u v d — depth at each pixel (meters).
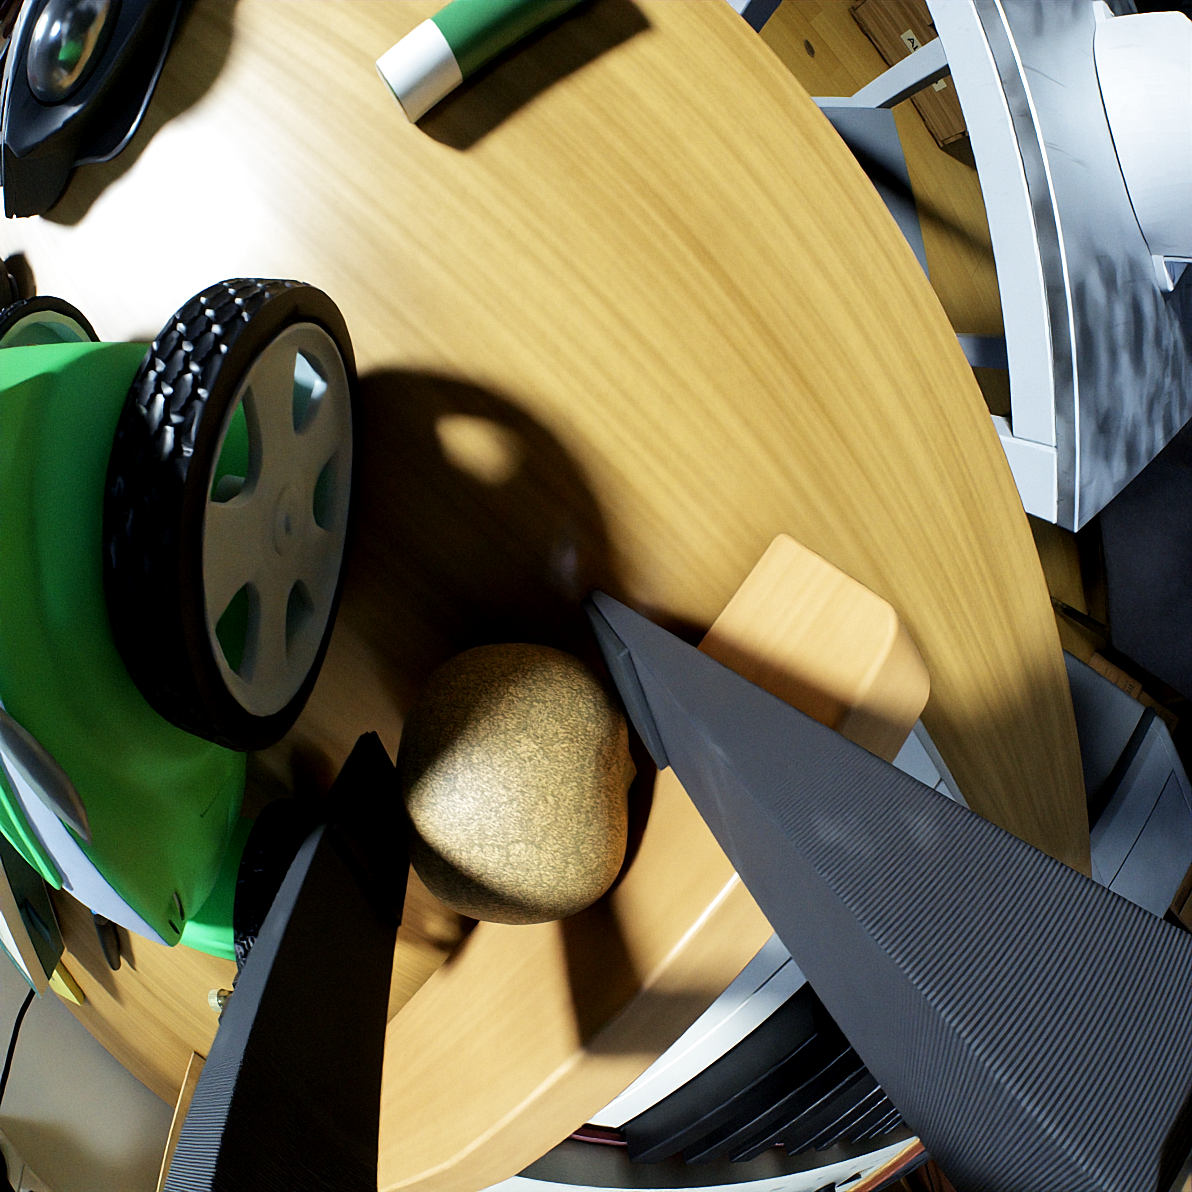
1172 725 0.951
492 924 0.115
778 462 0.110
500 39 0.064
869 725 0.068
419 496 0.096
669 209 0.089
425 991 0.124
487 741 0.076
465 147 0.078
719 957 0.070
